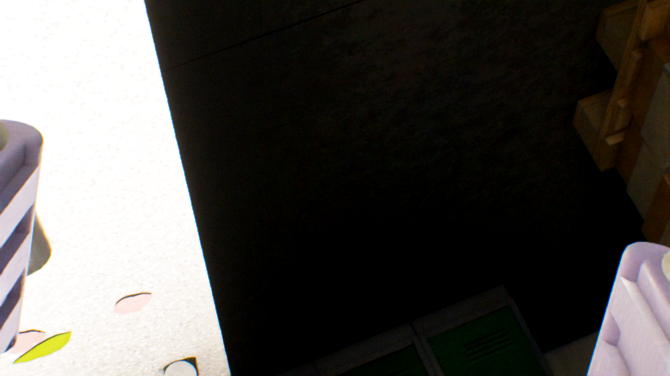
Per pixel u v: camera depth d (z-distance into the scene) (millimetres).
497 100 2905
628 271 83
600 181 3512
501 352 3734
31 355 936
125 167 785
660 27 2610
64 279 866
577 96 3045
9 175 77
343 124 2723
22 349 920
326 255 3210
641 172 2929
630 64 2720
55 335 927
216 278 3073
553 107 3043
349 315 3581
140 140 767
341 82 2586
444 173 3098
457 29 2596
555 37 2778
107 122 739
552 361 4198
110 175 785
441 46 2624
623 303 82
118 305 924
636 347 78
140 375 1042
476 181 3204
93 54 684
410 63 2630
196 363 1066
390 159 2932
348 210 3057
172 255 899
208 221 2833
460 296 3796
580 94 3043
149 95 734
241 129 2581
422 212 3227
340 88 2602
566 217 3625
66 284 873
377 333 3774
